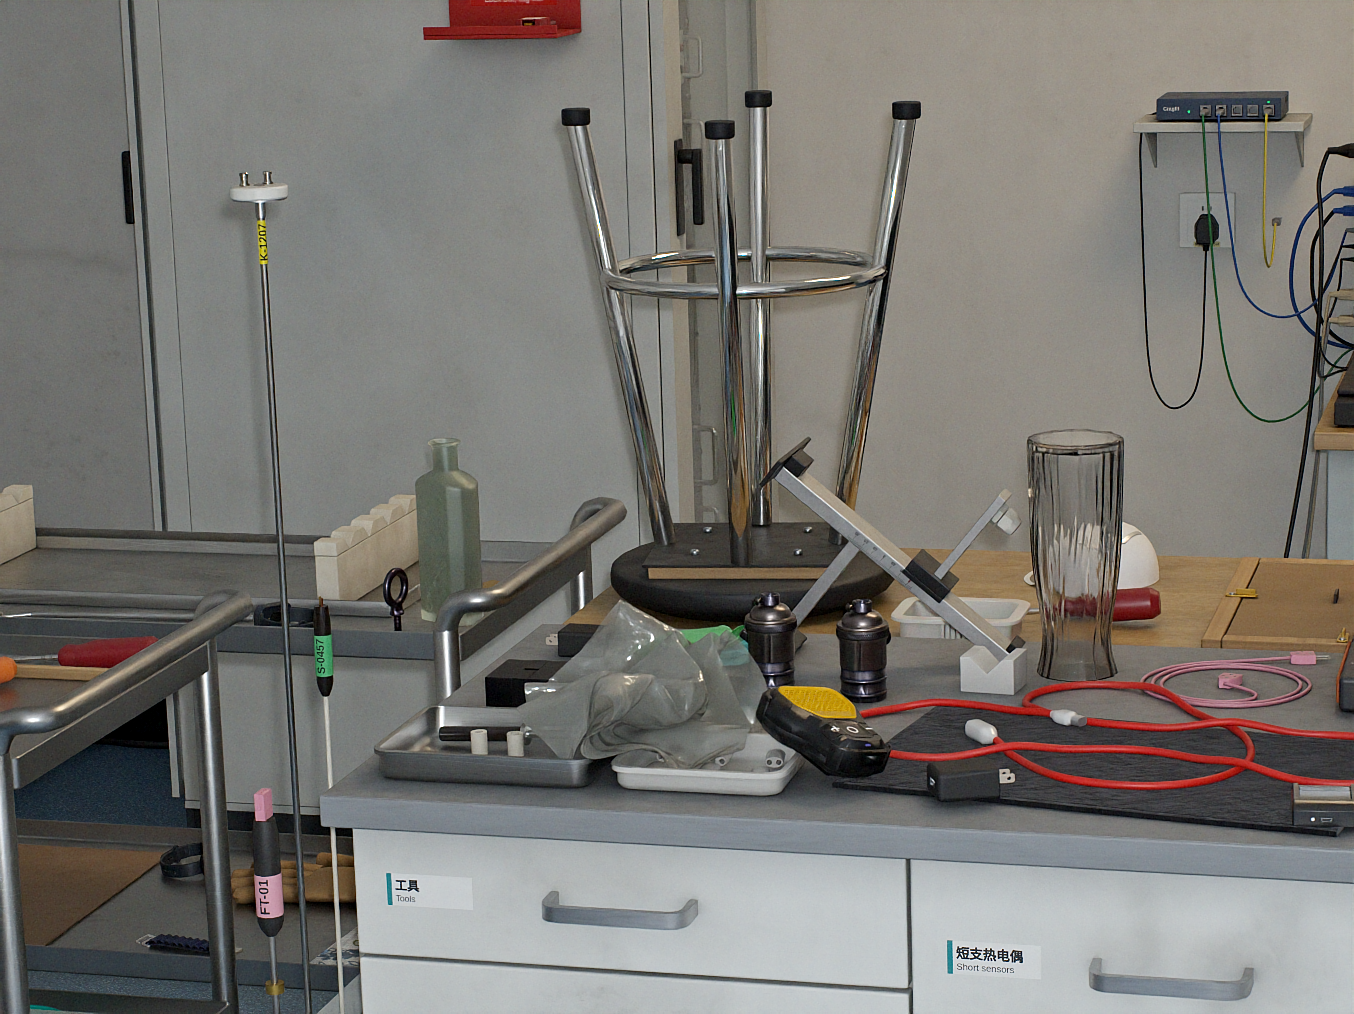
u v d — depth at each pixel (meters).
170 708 5.171
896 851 2.403
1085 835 2.363
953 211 5.352
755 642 2.761
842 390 5.464
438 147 4.859
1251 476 5.309
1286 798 2.419
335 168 4.909
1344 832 2.350
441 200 4.875
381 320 4.939
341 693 5.083
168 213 4.996
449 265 4.892
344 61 4.871
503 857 2.528
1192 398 5.309
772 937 2.481
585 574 3.509
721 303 3.050
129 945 3.378
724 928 2.490
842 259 3.257
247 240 4.971
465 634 3.132
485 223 4.863
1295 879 2.327
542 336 4.875
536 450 4.915
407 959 2.571
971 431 5.419
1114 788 2.454
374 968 2.577
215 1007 3.117
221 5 4.905
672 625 3.139
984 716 2.662
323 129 4.902
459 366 4.921
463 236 4.877
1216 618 3.049
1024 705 2.685
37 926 3.437
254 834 2.598
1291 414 5.271
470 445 4.942
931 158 5.344
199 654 3.023
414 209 4.889
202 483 5.074
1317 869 2.321
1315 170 5.183
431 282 4.905
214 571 3.508
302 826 5.147
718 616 3.120
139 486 5.849
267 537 3.593
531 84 4.800
